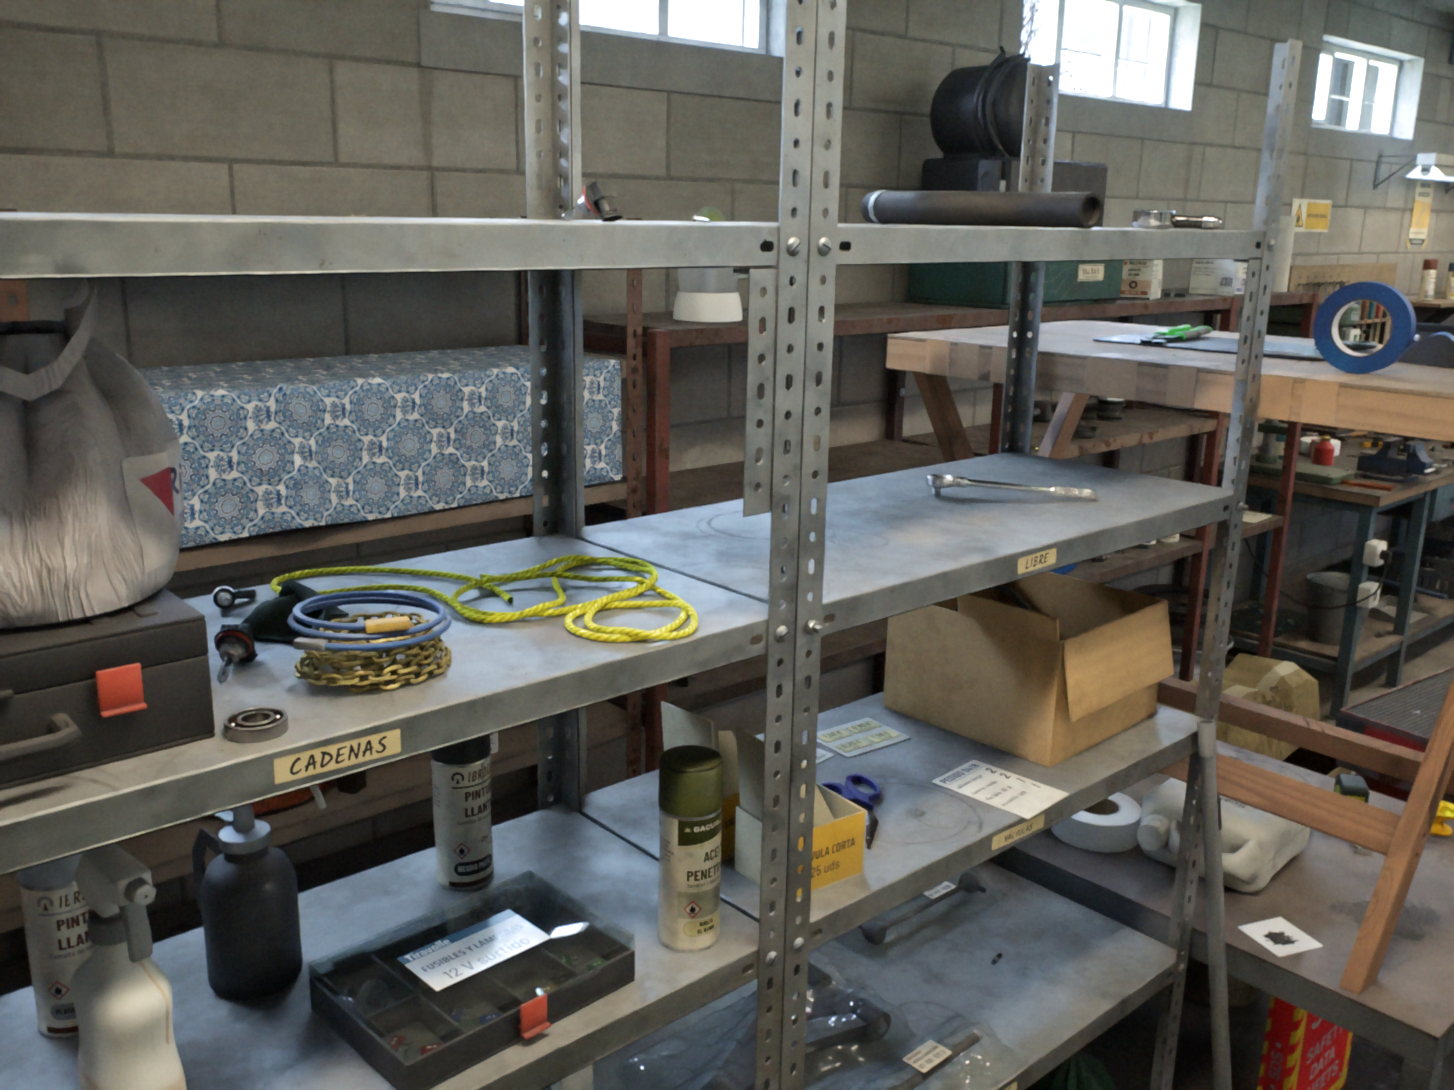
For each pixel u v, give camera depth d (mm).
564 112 1359
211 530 2037
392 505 2245
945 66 3585
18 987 2267
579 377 1472
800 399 1155
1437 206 6107
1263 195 1704
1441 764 1872
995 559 1416
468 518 2372
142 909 876
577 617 1183
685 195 3060
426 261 884
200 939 1273
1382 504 4560
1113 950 1978
